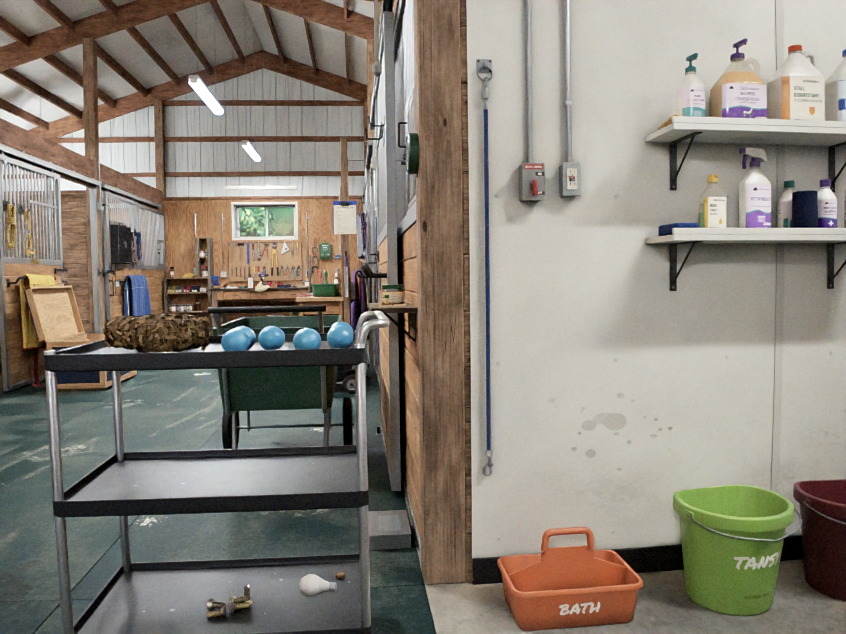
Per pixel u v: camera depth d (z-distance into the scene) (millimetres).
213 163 11657
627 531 2215
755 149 2070
